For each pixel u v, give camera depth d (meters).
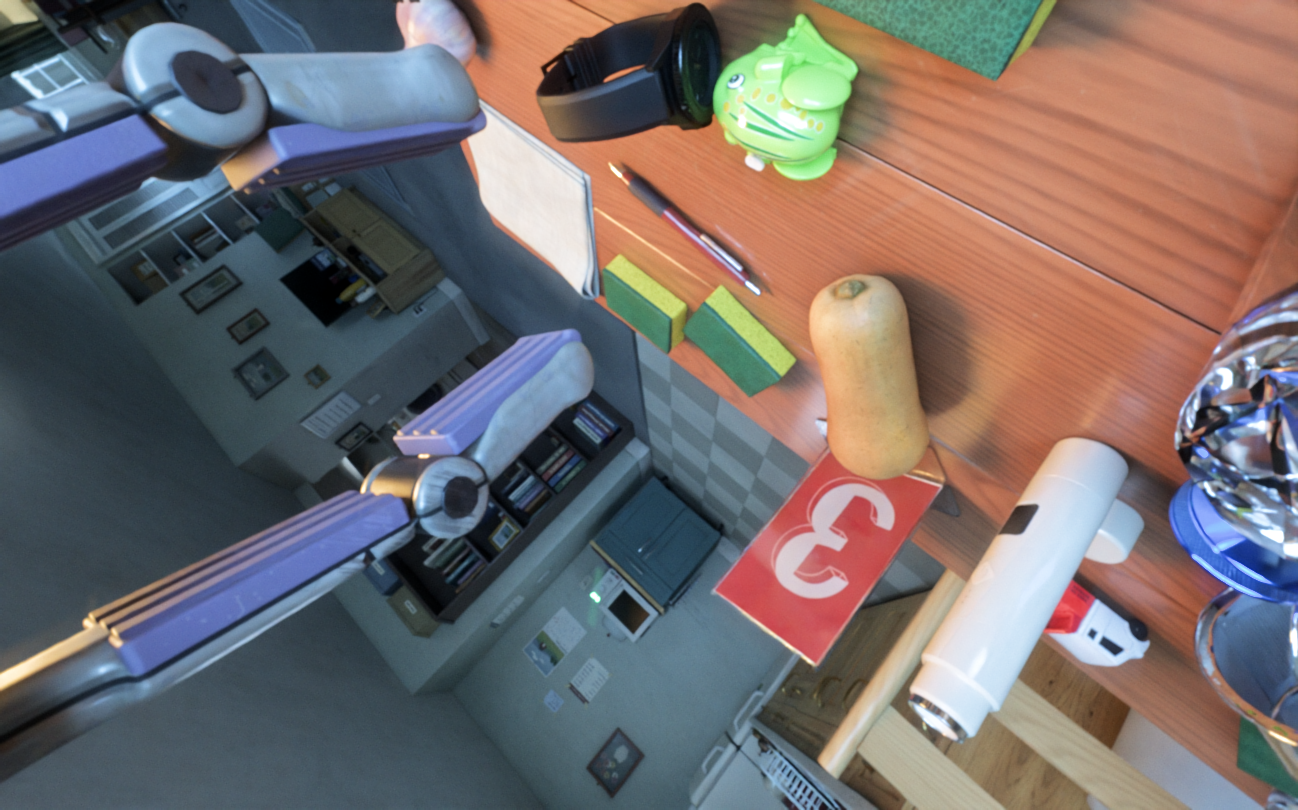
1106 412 0.246
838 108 0.224
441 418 0.086
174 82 0.055
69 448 2.612
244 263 5.113
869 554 0.360
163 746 1.720
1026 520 0.247
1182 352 0.205
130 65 0.053
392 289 4.556
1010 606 0.226
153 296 4.972
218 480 3.711
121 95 0.053
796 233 0.305
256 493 4.077
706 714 3.903
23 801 1.297
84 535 2.208
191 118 0.056
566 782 3.750
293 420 4.348
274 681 2.435
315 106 0.066
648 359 2.794
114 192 0.056
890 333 0.264
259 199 5.779
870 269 0.285
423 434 0.084
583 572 4.376
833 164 0.255
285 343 4.686
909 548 2.216
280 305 4.874
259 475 4.396
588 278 0.535
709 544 4.022
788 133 0.221
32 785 1.340
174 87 0.055
